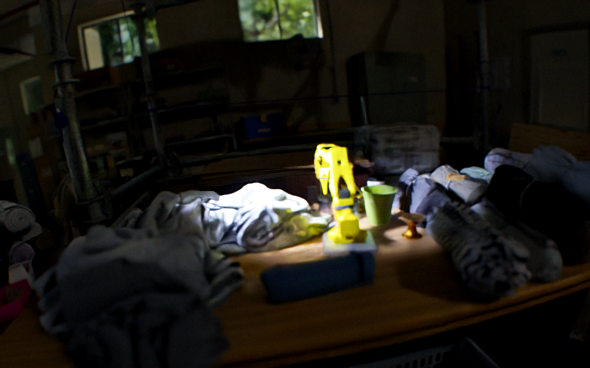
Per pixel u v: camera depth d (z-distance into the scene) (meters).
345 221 0.840
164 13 3.548
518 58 2.722
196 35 3.721
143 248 0.624
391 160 1.780
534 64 2.530
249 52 3.878
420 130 1.702
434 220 0.761
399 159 1.784
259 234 0.903
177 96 4.039
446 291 0.623
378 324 0.567
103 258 0.576
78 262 0.571
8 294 0.799
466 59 3.613
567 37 1.968
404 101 3.789
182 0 1.731
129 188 1.572
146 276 0.554
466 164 4.253
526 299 0.580
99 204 1.250
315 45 3.610
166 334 0.494
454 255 0.616
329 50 3.931
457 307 0.571
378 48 3.941
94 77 3.437
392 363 1.196
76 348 0.499
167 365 0.512
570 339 1.298
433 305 0.588
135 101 4.004
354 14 3.723
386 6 3.678
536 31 2.309
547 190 0.590
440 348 1.213
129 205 1.958
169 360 0.509
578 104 2.138
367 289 0.677
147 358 0.500
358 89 4.004
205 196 1.129
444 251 0.786
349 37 3.863
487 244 0.549
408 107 3.865
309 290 0.668
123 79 3.859
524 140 1.458
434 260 0.750
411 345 1.185
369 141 1.846
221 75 3.978
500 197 0.747
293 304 0.664
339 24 3.779
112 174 4.381
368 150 1.763
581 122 2.168
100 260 0.575
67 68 1.002
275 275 0.662
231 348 0.562
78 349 0.501
